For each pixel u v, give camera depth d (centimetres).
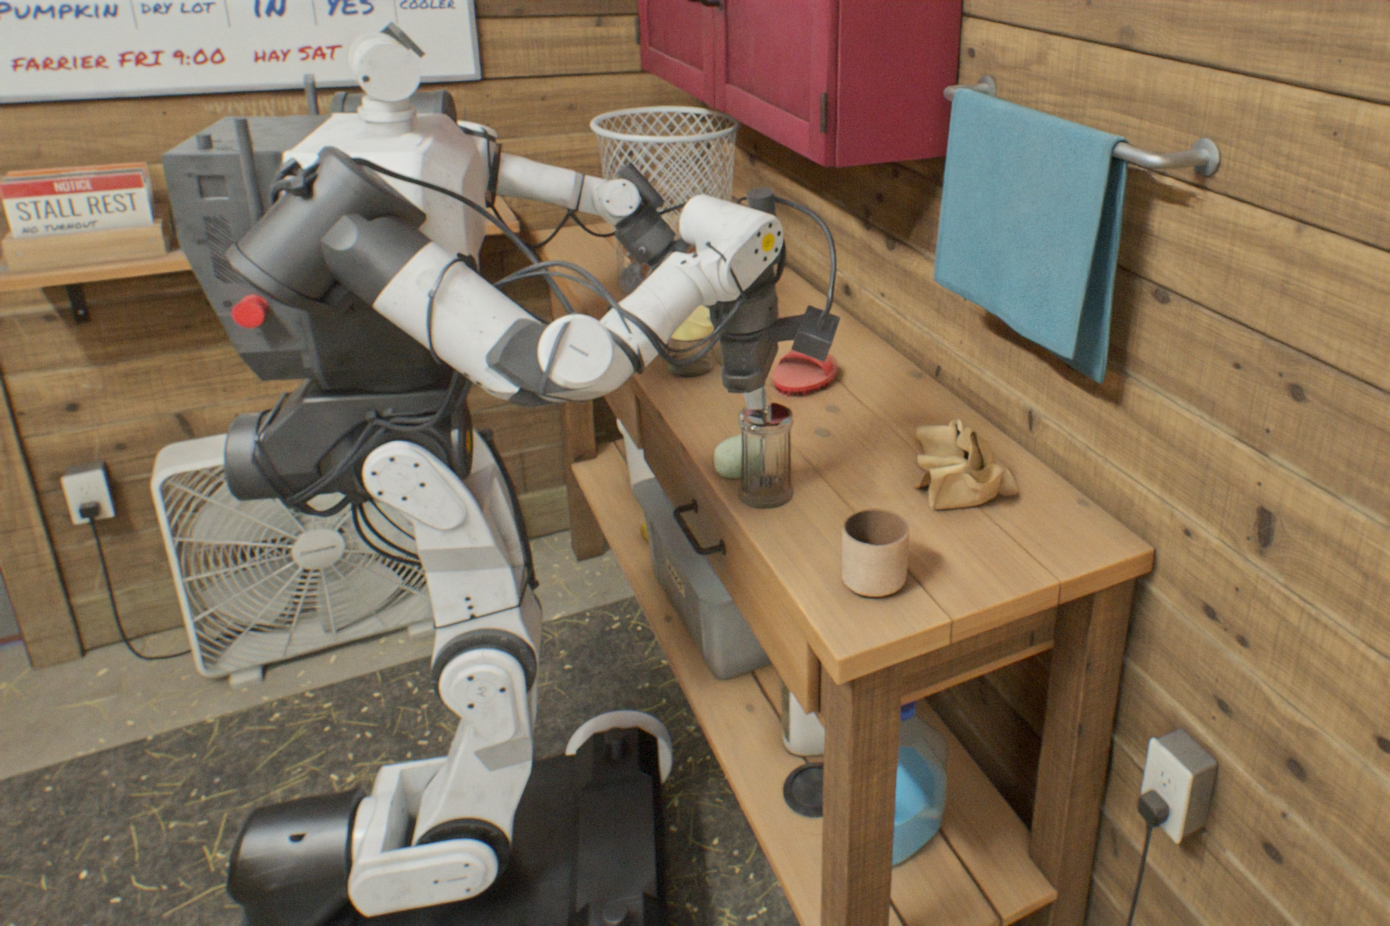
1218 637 127.0
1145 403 132.6
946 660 135.0
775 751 176.5
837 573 126.7
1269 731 121.7
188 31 203.2
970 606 121.8
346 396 127.4
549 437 271.7
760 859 190.7
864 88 151.7
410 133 123.1
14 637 233.6
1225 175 115.3
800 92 158.4
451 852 153.0
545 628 247.1
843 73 149.2
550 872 167.8
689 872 187.7
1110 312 127.7
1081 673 139.8
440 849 152.4
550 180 177.8
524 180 175.7
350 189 100.9
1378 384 101.9
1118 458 138.9
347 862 153.0
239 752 209.1
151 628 238.6
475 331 104.5
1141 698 142.0
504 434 265.2
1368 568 106.2
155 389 222.5
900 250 183.8
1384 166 98.0
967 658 136.9
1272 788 122.7
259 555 230.6
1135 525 137.8
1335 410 107.0
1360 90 99.0
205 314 222.5
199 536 218.1
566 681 231.1
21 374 209.7
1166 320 127.0
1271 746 121.8
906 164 177.2
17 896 178.3
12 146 196.7
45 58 193.8
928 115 158.8
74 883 181.0
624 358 111.8
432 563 138.4
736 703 186.5
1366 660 108.1
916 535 134.8
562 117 245.8
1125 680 144.6
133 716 216.8
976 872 156.2
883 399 170.7
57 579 223.8
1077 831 151.3
